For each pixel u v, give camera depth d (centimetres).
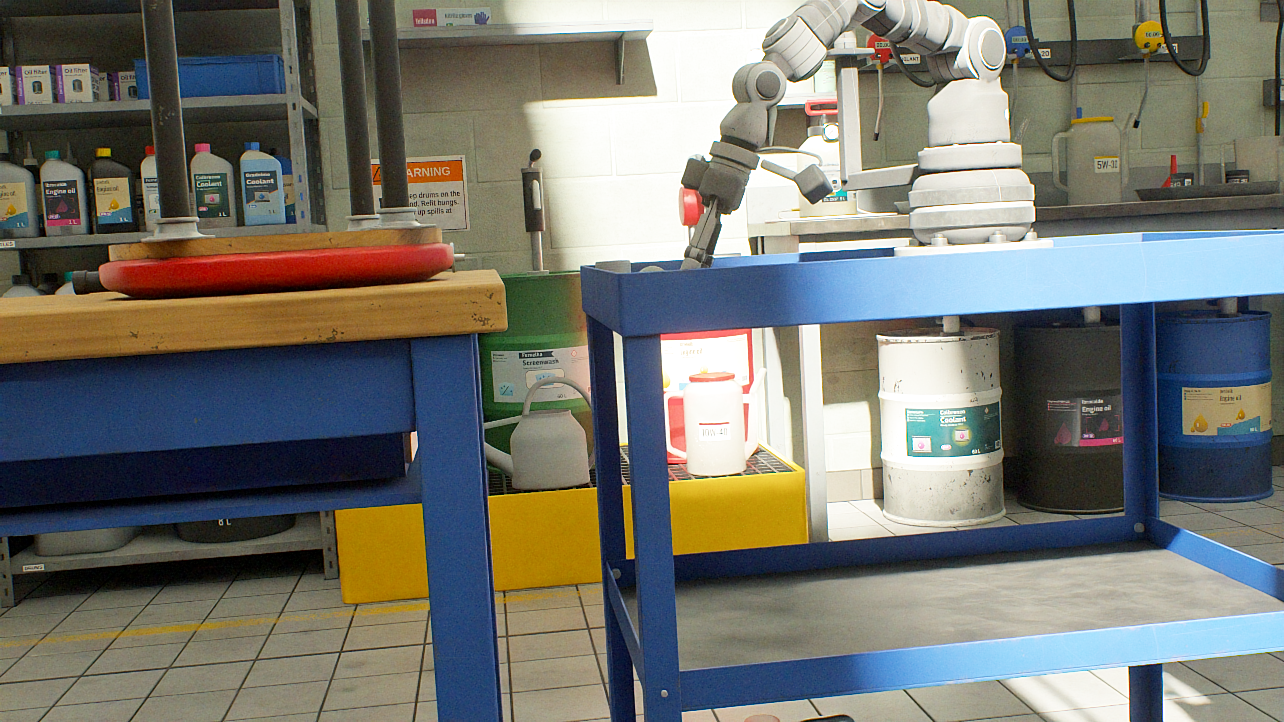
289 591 362.7
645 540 117.1
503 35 392.6
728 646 136.0
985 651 122.7
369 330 104.6
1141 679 172.2
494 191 415.6
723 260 160.6
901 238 374.6
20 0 367.0
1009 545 167.8
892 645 133.3
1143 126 441.8
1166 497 415.6
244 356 105.5
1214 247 121.3
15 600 369.8
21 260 395.5
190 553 367.6
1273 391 456.1
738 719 249.0
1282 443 457.5
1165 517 391.5
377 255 115.1
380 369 106.9
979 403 392.6
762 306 116.2
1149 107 441.5
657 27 417.9
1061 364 397.9
